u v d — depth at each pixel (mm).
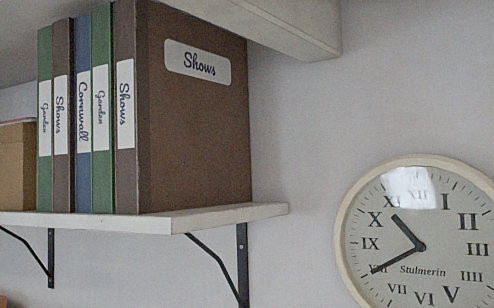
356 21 720
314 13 649
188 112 685
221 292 848
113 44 635
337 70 735
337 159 728
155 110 628
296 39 628
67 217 649
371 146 698
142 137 604
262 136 811
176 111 663
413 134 663
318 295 737
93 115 645
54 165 695
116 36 629
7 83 1258
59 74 694
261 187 808
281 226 781
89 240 1074
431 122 649
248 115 820
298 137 770
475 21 622
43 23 799
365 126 704
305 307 749
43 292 1171
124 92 612
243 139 802
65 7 729
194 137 692
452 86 636
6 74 1156
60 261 1135
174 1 481
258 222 808
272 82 804
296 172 769
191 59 699
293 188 771
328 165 737
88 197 654
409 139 666
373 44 702
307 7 631
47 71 721
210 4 492
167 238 932
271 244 791
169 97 653
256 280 805
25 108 1255
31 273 1205
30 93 1244
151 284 952
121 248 1009
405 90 672
